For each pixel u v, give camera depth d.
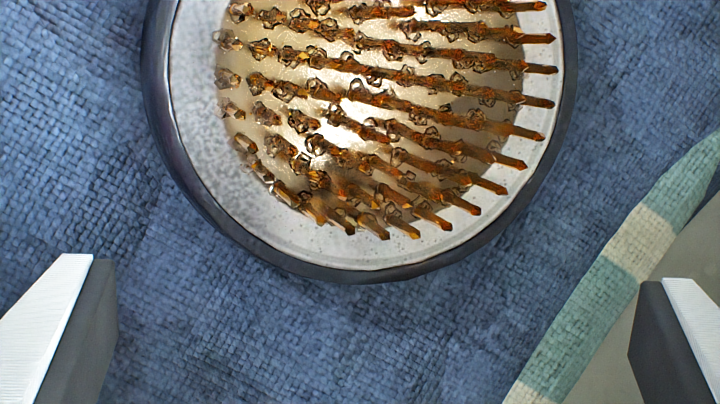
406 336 0.176
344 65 0.153
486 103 0.162
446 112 0.161
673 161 0.187
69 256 0.102
